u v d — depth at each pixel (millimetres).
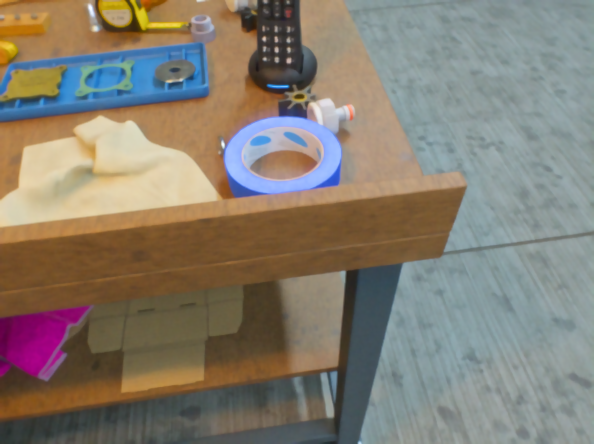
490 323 1333
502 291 1402
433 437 1134
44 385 794
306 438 952
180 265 385
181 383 787
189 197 440
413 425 1154
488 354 1271
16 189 455
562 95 2056
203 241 365
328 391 1214
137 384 788
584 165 1757
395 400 1195
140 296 411
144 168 458
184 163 472
